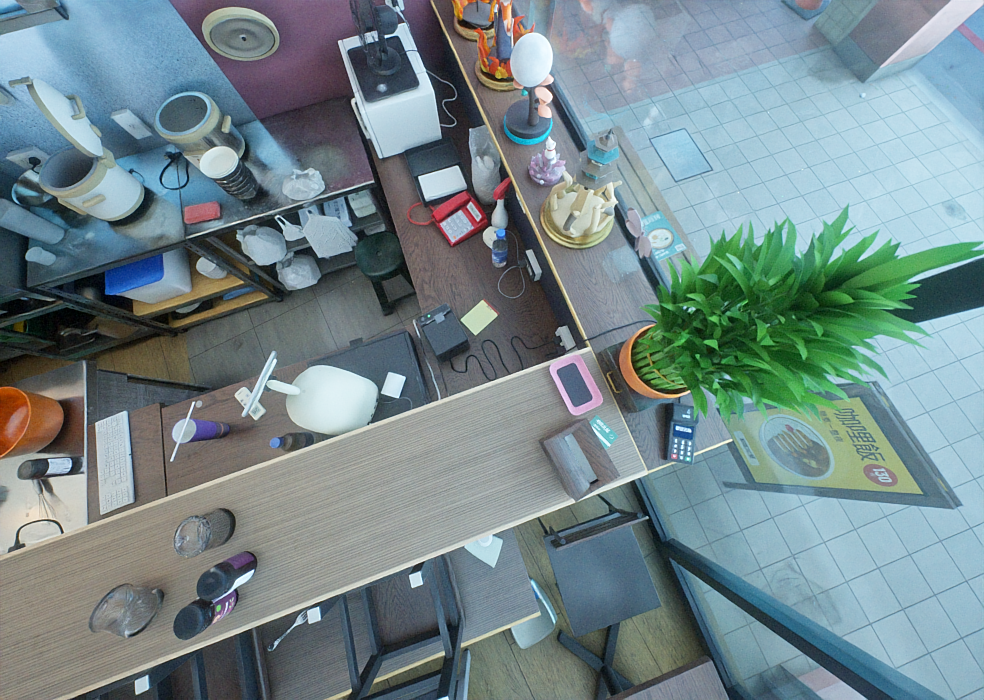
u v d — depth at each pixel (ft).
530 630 5.649
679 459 3.115
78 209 5.065
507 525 3.047
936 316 1.585
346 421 3.407
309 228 5.725
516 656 5.757
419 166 5.465
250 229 5.800
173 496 3.188
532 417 3.307
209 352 7.427
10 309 5.487
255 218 5.307
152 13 4.284
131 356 7.447
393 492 3.149
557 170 3.977
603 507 6.365
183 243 5.299
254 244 5.802
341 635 3.939
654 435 3.247
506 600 3.994
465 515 3.079
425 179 5.236
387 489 3.157
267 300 7.516
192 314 7.230
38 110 4.773
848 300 1.349
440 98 5.874
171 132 4.834
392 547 3.021
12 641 2.895
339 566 2.990
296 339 7.460
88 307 5.886
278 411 4.427
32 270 5.118
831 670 2.981
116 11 4.167
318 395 3.196
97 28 4.244
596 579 4.757
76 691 2.785
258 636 3.908
